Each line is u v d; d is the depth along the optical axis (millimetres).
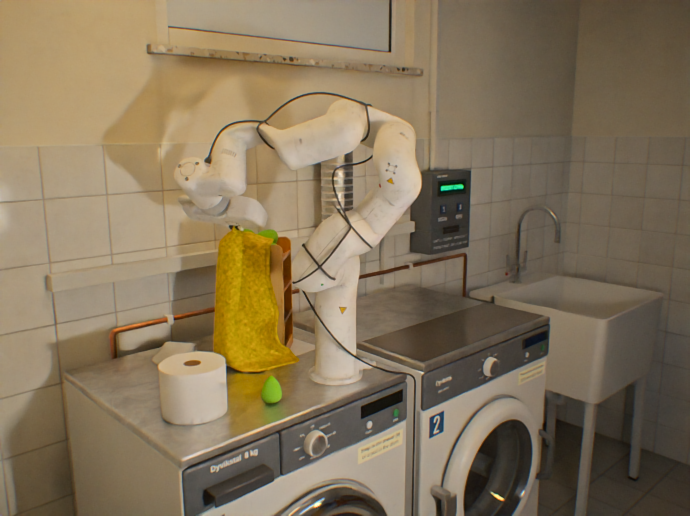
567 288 2949
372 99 2172
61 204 1512
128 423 1255
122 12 1552
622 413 3132
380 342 1705
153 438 1181
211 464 1148
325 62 1977
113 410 1307
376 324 1868
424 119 2370
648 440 3053
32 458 1551
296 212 2007
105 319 1628
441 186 2312
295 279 1351
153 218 1679
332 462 1371
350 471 1415
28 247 1475
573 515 2553
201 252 1767
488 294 2634
